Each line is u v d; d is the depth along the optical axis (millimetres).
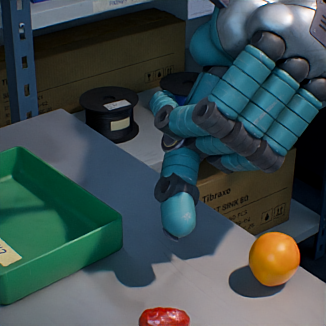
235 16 678
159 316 639
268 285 702
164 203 701
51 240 773
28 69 1201
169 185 705
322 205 1927
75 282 721
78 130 994
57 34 1676
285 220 1960
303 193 2309
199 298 701
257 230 1906
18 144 960
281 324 669
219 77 735
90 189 867
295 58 666
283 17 646
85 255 731
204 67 748
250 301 697
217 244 776
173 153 722
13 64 1186
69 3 1209
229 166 733
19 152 876
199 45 726
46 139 972
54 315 679
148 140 1556
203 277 729
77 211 815
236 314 681
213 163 740
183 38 1771
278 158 703
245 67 647
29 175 879
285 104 679
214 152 710
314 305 691
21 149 873
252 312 684
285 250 689
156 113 716
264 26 647
